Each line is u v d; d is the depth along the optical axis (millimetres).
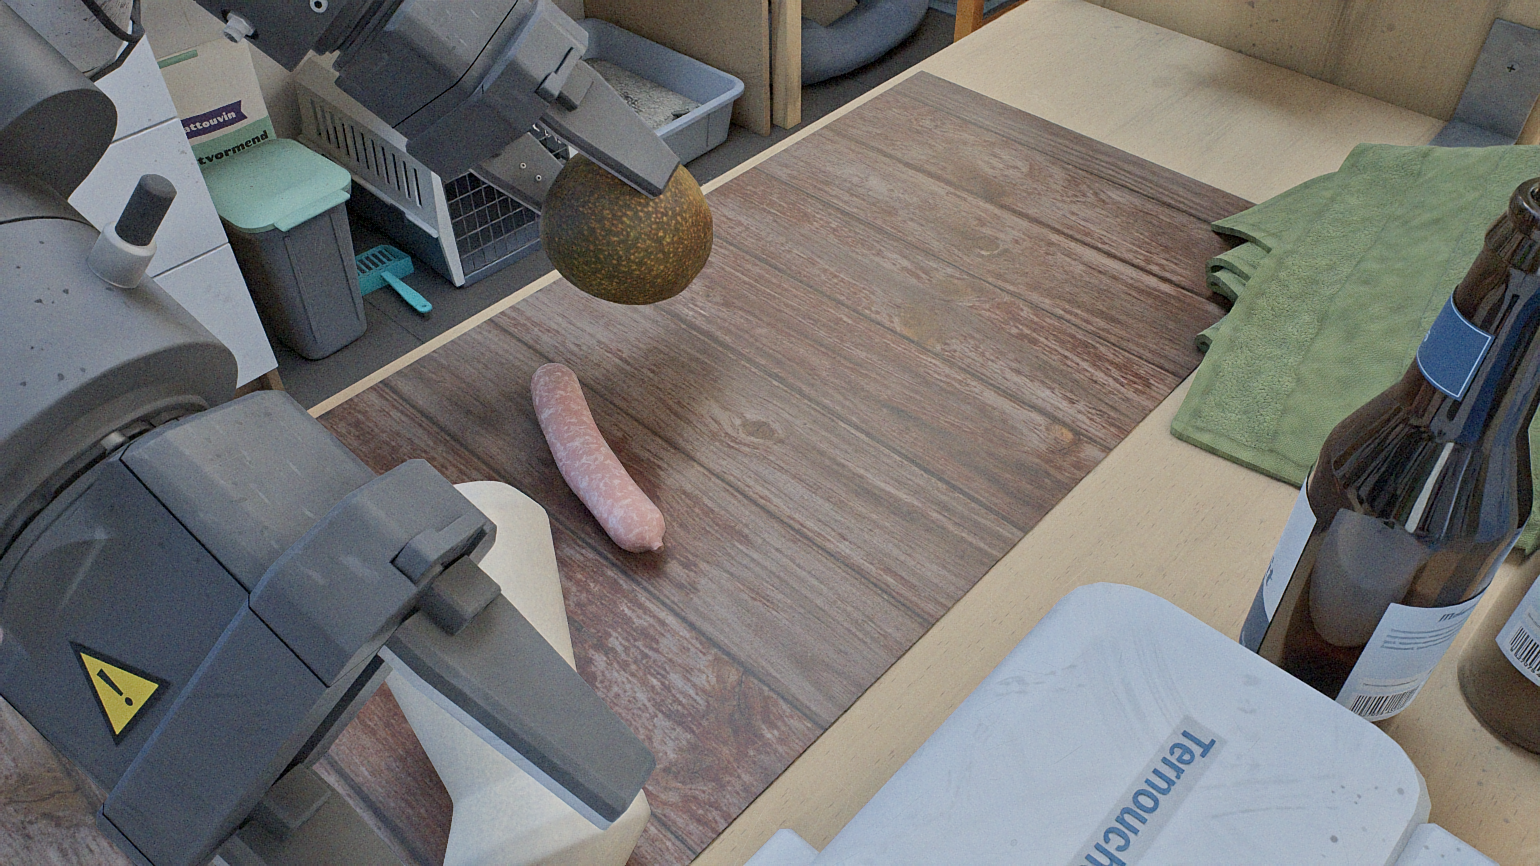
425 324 2063
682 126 2314
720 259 664
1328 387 548
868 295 639
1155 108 783
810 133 764
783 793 429
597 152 486
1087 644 379
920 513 525
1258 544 512
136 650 248
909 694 459
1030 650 382
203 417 249
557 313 630
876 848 331
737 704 455
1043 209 696
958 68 826
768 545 512
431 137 506
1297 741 353
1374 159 654
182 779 252
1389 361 542
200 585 238
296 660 233
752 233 682
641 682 462
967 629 481
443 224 2030
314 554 231
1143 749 352
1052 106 786
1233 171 727
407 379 593
